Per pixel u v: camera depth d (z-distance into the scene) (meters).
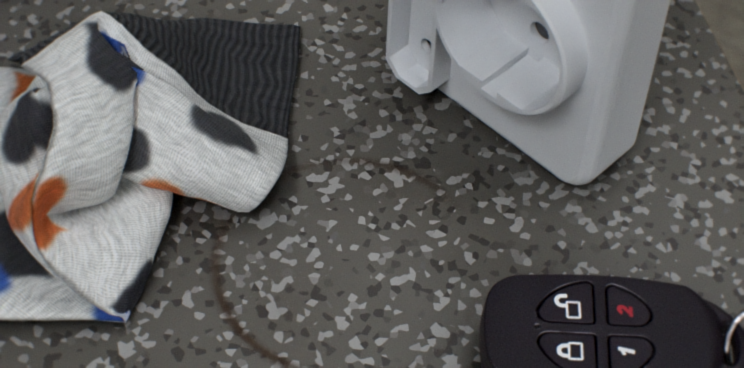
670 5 0.414
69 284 0.331
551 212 0.365
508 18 0.362
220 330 0.340
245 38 0.396
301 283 0.349
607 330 0.326
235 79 0.383
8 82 0.378
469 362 0.336
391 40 0.377
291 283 0.349
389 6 0.368
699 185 0.372
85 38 0.346
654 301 0.331
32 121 0.341
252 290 0.347
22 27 0.401
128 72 0.347
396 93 0.389
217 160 0.349
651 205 0.367
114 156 0.340
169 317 0.342
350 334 0.340
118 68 0.345
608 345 0.326
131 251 0.340
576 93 0.343
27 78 0.381
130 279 0.338
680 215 0.365
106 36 0.351
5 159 0.347
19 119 0.343
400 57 0.384
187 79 0.366
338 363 0.335
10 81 0.378
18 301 0.336
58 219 0.342
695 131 0.383
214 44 0.389
